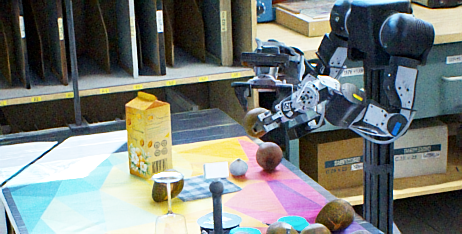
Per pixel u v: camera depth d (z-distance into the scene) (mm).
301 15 4479
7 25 4619
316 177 4590
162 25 4231
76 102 3739
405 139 4653
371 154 3103
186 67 4399
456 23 4448
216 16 4388
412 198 5235
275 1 4708
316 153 4552
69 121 4810
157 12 4211
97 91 4188
